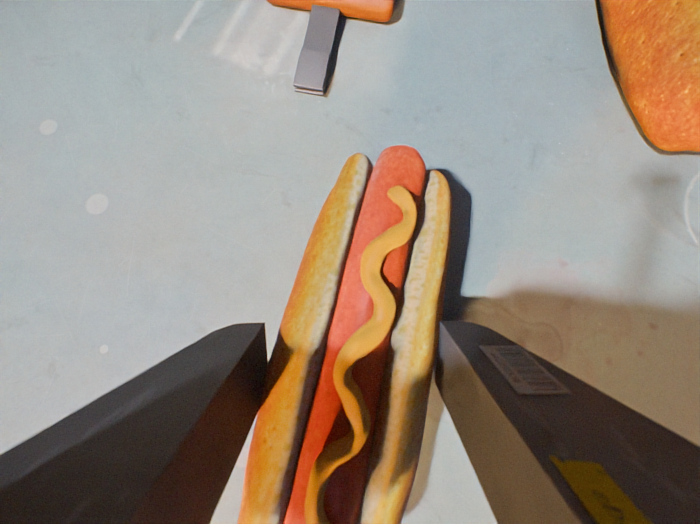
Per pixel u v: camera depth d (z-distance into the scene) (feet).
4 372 0.385
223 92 0.478
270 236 0.430
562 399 0.189
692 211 0.453
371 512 0.236
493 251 0.433
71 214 0.431
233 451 0.222
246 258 0.423
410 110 0.479
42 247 0.420
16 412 0.376
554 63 0.503
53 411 0.377
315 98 0.479
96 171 0.445
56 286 0.409
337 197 0.292
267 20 0.506
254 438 0.276
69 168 0.445
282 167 0.453
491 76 0.495
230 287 0.414
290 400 0.249
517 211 0.447
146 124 0.463
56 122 0.461
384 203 0.271
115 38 0.495
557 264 0.431
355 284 0.266
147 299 0.408
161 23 0.503
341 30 0.508
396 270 0.266
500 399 0.188
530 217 0.445
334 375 0.239
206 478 0.181
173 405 0.184
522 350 0.247
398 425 0.247
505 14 0.523
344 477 0.230
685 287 0.428
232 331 0.284
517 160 0.464
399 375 0.255
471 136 0.471
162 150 0.455
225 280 0.416
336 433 0.237
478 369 0.221
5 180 0.439
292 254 0.426
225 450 0.209
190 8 0.511
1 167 0.443
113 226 0.428
